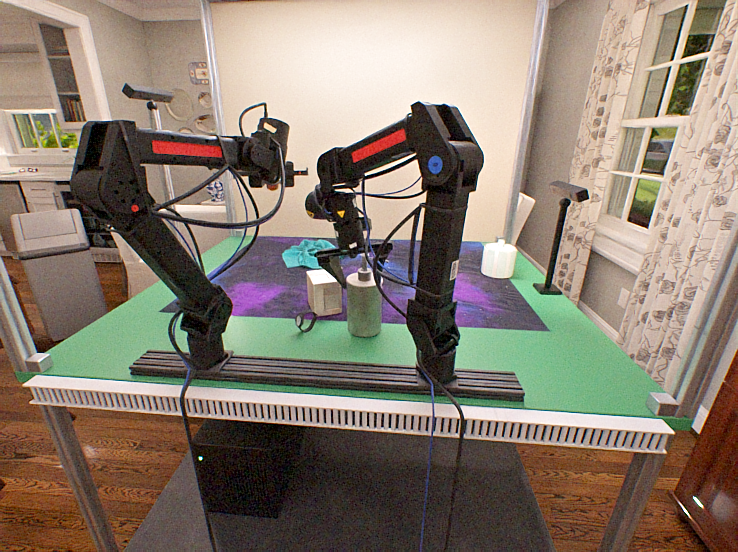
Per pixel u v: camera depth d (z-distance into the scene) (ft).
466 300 3.235
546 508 4.388
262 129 2.323
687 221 5.142
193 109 12.528
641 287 6.159
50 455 5.135
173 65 12.147
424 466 4.095
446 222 1.710
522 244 12.636
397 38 4.248
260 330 2.759
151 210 1.612
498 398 2.020
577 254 8.208
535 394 2.075
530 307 3.102
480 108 4.419
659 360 5.566
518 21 4.066
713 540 3.689
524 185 12.533
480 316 2.952
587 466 4.938
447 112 1.795
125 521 4.256
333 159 2.142
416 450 4.302
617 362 2.361
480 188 4.756
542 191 11.140
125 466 4.961
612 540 2.330
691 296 5.143
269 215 1.988
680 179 5.313
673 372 5.369
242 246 4.815
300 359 2.290
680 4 6.397
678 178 5.326
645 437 1.850
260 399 2.057
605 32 7.306
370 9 4.174
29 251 7.182
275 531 3.431
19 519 4.282
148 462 5.021
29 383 2.195
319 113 4.635
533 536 3.381
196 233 5.950
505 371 2.169
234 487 3.437
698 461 3.888
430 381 1.969
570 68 9.630
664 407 1.890
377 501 3.707
